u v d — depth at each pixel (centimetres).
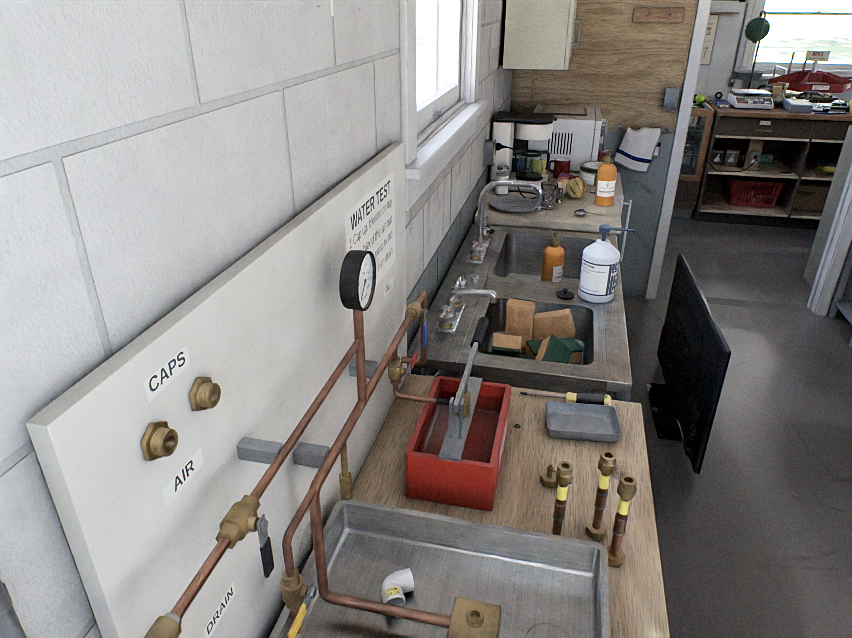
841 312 378.2
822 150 539.1
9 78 43.4
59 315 50.1
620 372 159.3
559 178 291.4
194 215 66.8
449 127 187.4
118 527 55.6
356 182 107.8
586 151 321.5
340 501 111.1
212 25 66.3
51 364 49.8
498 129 288.1
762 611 198.4
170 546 63.9
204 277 69.9
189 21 62.4
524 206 272.7
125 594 57.6
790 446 270.7
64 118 48.4
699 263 454.1
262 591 87.6
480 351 181.9
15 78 43.9
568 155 324.4
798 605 200.4
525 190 298.2
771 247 483.0
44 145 46.9
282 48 82.2
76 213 50.7
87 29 49.7
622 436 139.5
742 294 407.4
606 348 170.1
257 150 78.6
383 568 105.9
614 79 349.6
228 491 74.8
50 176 47.7
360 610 98.7
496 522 116.8
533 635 94.9
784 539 224.6
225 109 70.4
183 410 63.6
